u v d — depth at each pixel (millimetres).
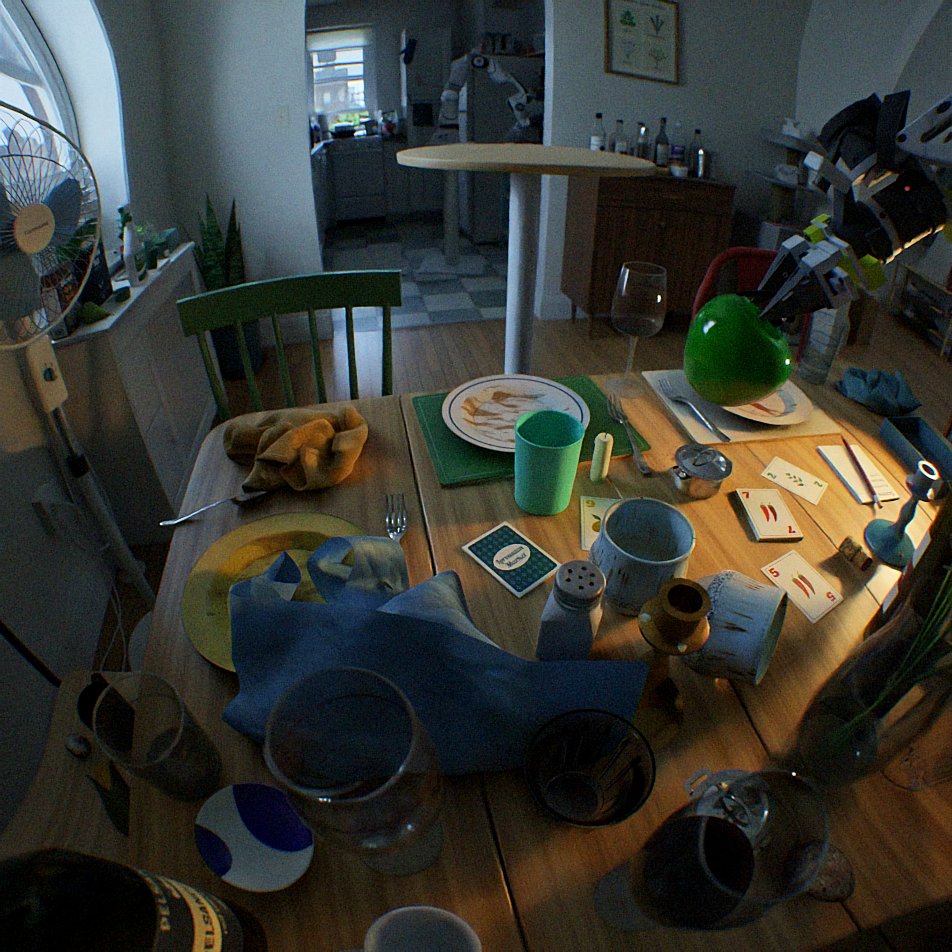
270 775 352
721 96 2300
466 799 345
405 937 242
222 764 354
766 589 384
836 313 2612
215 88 1857
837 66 1917
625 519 488
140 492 1430
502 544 554
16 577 894
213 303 906
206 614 446
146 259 1460
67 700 637
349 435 661
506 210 4064
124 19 1327
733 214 2785
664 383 831
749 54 2117
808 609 470
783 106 2343
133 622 1301
